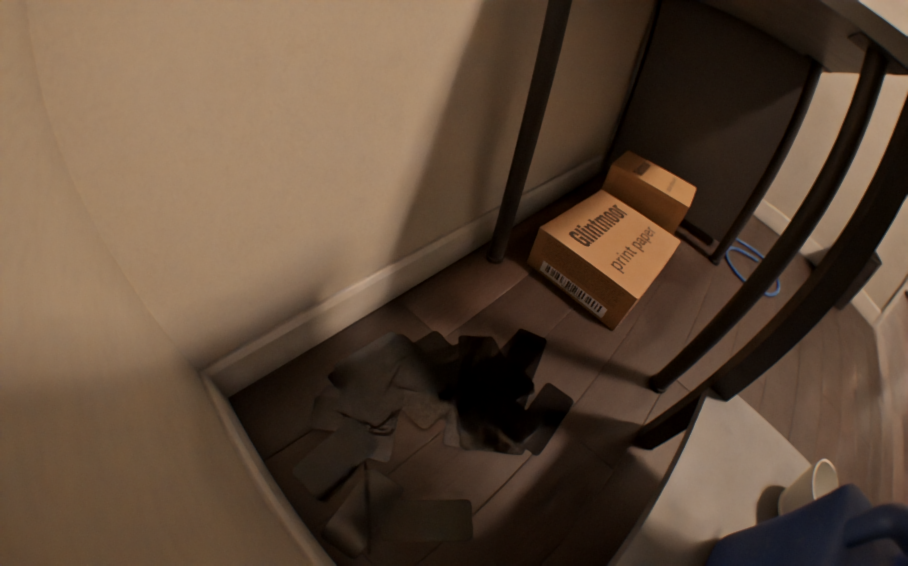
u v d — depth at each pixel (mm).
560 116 841
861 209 187
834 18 154
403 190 611
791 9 252
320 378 628
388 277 715
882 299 758
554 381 663
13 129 108
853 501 98
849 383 630
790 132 620
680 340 753
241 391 587
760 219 1279
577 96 840
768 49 599
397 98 478
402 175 586
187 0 223
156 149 292
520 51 586
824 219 993
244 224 428
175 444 226
